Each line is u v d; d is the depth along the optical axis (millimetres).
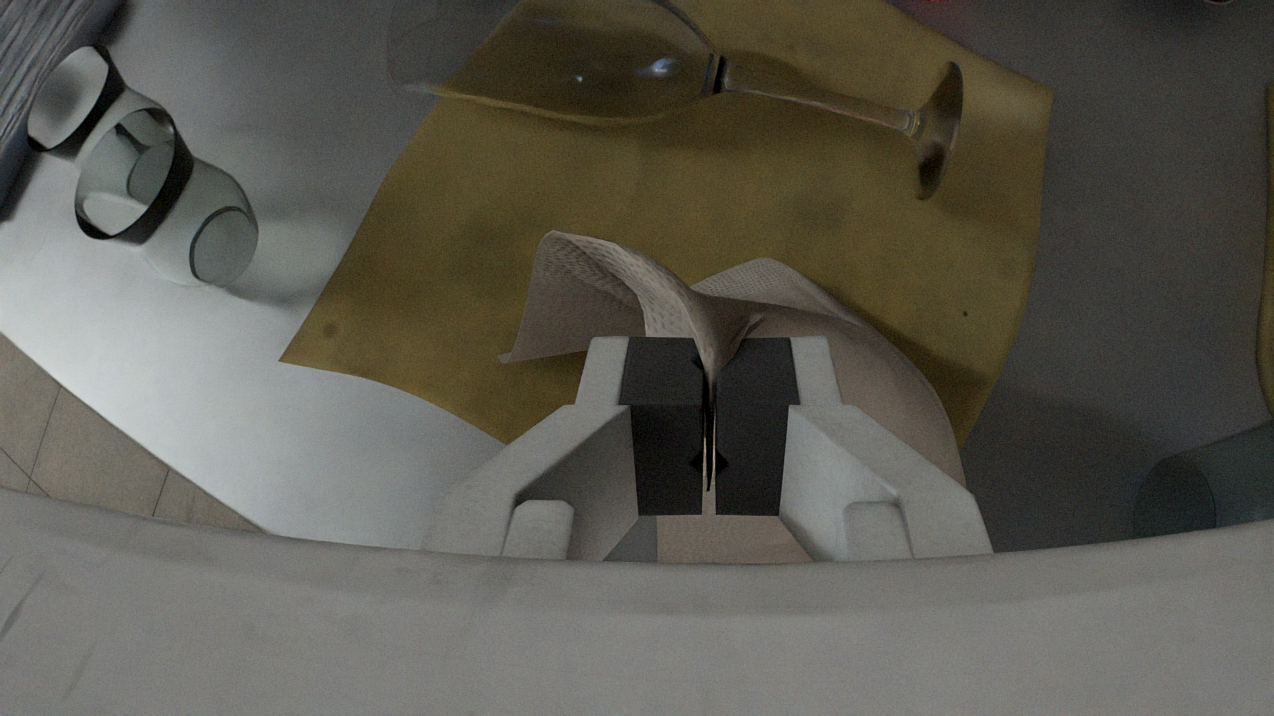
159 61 330
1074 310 280
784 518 92
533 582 53
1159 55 312
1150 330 277
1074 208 291
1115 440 266
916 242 288
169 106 321
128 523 57
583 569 54
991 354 276
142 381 286
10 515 56
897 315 281
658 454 89
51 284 301
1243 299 278
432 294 289
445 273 291
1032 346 277
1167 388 270
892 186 294
